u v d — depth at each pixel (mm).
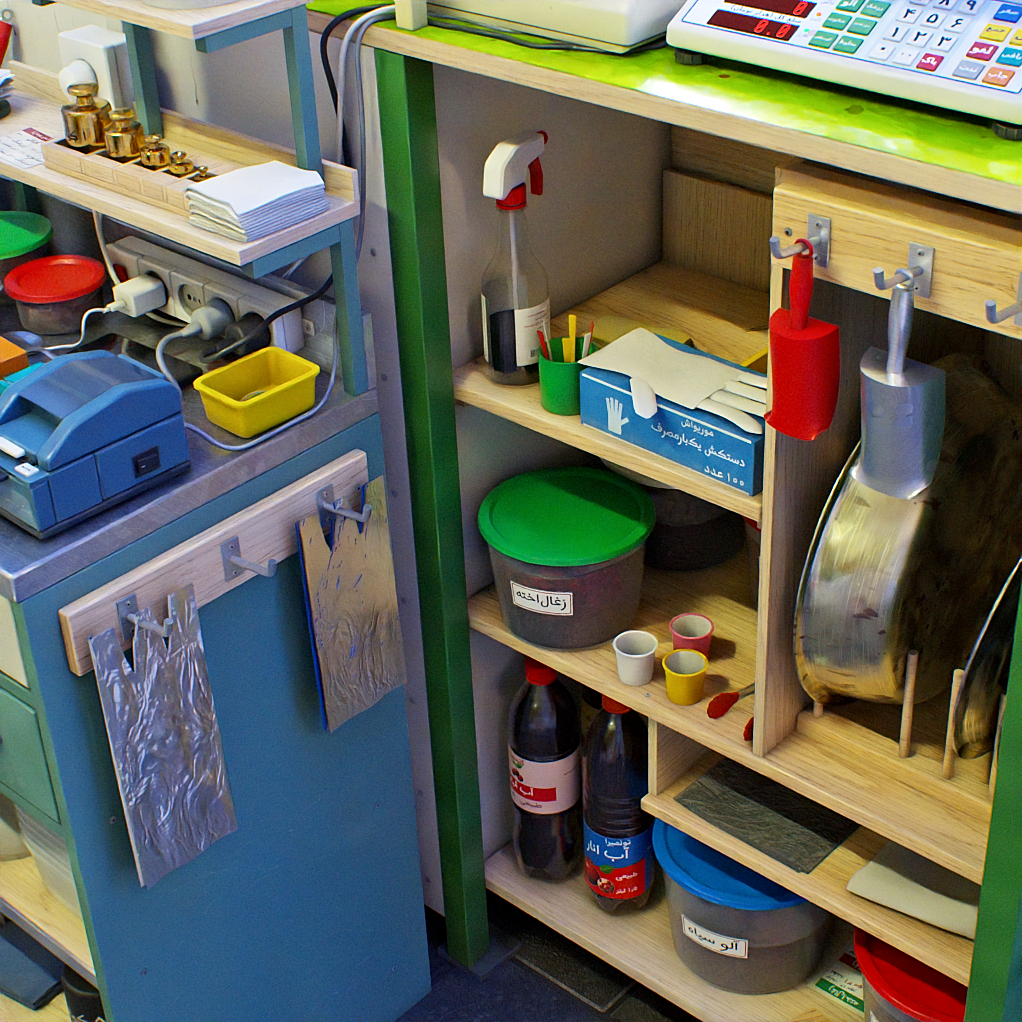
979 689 1661
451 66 1665
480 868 2278
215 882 1932
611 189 2059
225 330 1897
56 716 1681
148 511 1681
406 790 2137
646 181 2104
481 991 2324
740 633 2031
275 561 1713
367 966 2199
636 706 1944
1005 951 1659
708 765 2063
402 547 2043
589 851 2191
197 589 1741
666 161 2121
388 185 1796
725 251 2102
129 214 1758
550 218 1994
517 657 2233
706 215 2099
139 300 1939
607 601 1980
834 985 2123
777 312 1531
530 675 2137
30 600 1611
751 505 1699
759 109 1473
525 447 2101
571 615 1978
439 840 2256
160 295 1958
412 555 2036
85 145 1827
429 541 2002
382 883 2164
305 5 1675
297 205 1703
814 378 1517
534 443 2111
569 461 2176
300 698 1936
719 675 1967
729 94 1507
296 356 1828
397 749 2097
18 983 2207
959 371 1773
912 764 1796
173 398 1677
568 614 1976
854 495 1686
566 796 2205
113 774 1762
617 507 2016
